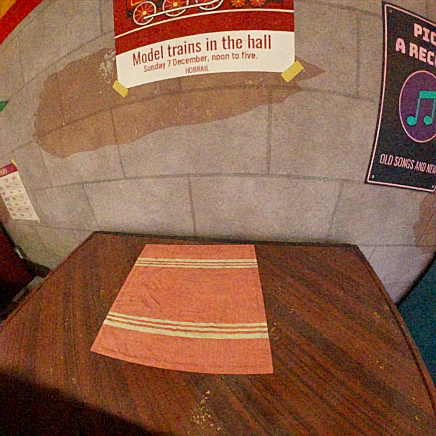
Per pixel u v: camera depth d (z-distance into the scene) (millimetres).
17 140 438
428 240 398
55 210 600
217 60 285
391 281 522
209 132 375
